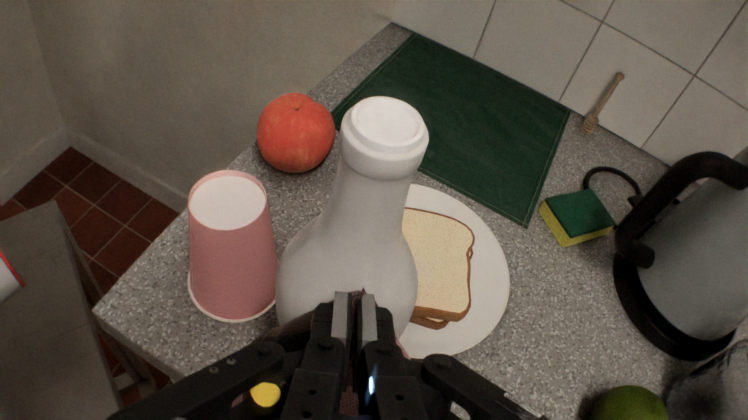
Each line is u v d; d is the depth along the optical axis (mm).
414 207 529
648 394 396
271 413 145
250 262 375
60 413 464
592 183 643
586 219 565
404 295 257
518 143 648
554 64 688
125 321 394
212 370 130
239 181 374
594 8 602
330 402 119
